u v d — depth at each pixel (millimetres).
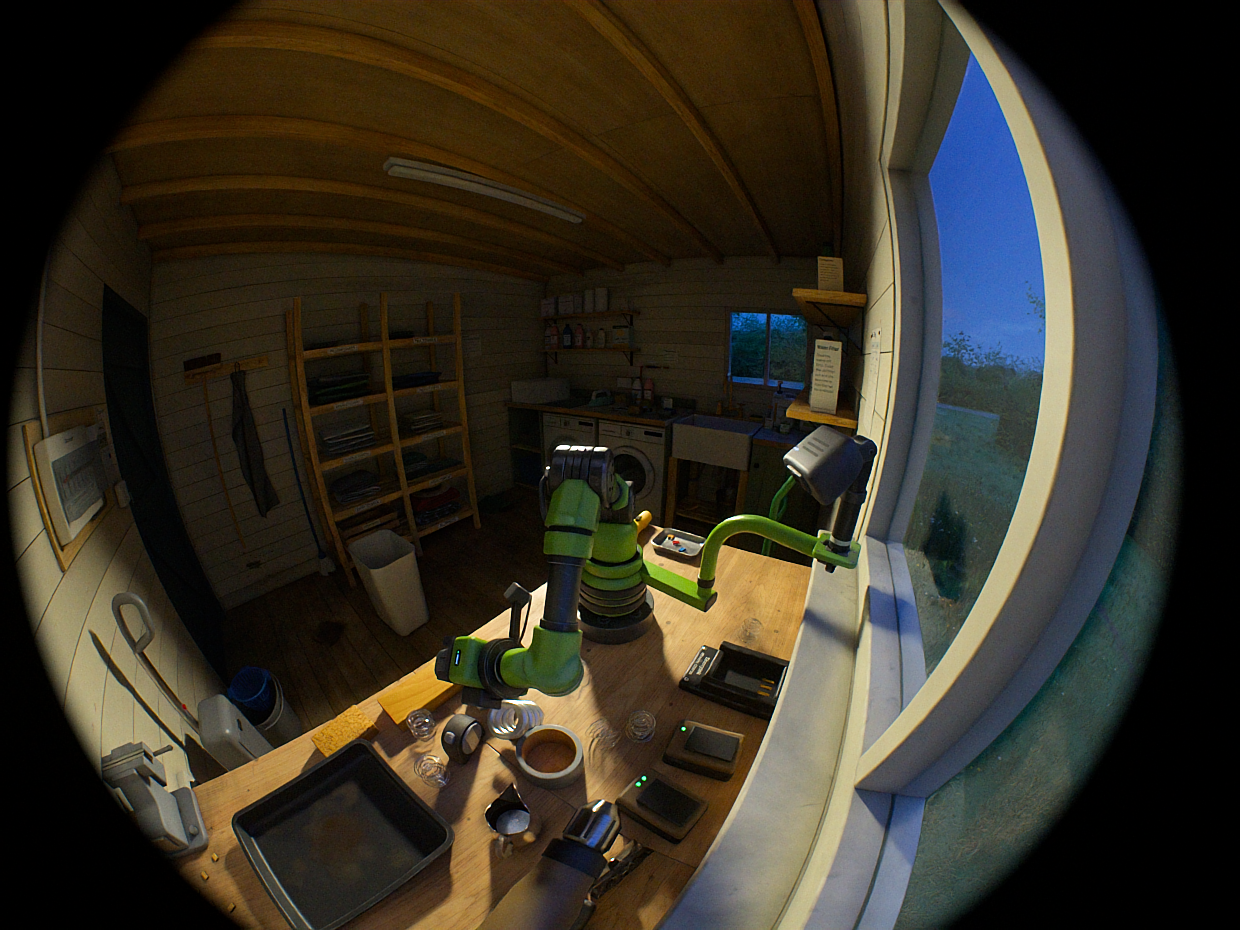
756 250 2187
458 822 284
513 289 3213
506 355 3338
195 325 1110
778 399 2398
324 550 2152
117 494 440
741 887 100
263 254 1359
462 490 3209
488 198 1548
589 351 3452
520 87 685
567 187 1478
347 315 2014
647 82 664
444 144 964
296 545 1956
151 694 266
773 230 1757
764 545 1053
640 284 2936
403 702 446
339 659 1401
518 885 131
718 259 2374
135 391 728
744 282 2422
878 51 103
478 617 1877
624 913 170
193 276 990
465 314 2852
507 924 90
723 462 2392
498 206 1669
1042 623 58
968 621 101
